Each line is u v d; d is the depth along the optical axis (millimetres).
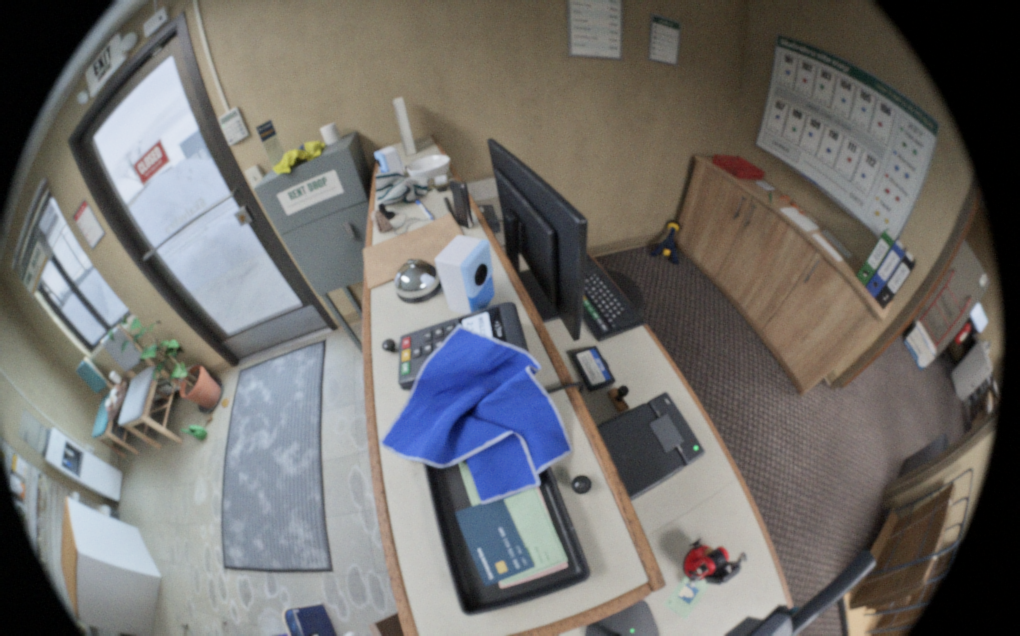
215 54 475
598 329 746
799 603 544
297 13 530
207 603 728
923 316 880
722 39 871
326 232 1081
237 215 1083
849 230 853
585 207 1765
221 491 1207
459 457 298
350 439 1421
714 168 1423
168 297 1167
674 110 1301
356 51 776
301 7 515
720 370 1442
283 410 1542
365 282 530
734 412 1278
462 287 401
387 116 1055
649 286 1889
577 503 278
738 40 851
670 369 674
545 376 376
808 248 982
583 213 1798
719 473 501
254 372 1746
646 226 2027
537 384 314
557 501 273
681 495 492
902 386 947
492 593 227
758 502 967
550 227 500
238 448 1385
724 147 1558
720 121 1377
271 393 1625
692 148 1541
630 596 208
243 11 391
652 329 1669
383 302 490
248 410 1554
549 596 222
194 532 1006
